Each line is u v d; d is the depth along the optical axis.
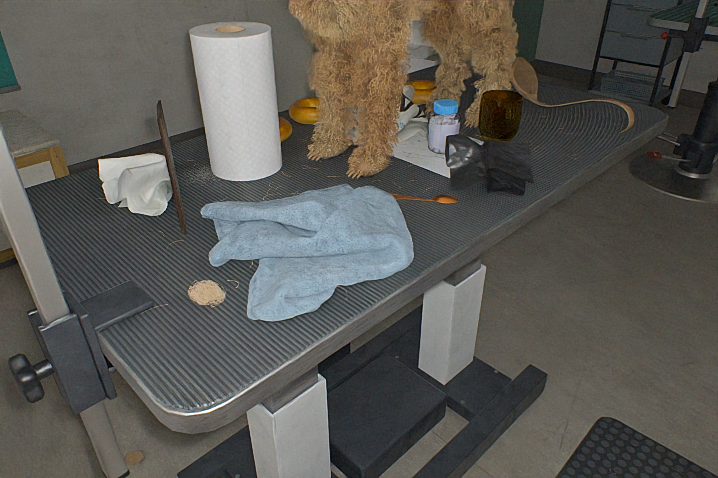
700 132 2.678
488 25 0.965
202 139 1.079
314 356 0.599
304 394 1.075
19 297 2.007
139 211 0.826
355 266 0.673
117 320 0.616
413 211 0.835
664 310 1.936
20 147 2.033
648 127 1.127
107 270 0.707
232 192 0.889
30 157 2.051
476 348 1.777
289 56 2.960
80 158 2.736
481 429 1.414
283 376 0.573
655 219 2.470
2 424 1.529
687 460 1.417
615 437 1.477
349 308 0.641
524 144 0.926
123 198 0.846
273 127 0.911
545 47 4.308
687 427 1.515
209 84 0.843
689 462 1.412
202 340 0.596
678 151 2.807
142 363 0.567
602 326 1.866
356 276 0.662
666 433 1.498
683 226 2.418
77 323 0.592
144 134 2.923
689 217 2.484
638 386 1.640
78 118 2.658
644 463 1.410
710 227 2.410
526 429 1.510
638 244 2.296
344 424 1.373
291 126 1.076
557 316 1.910
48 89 2.518
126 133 2.852
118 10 2.600
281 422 1.056
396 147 1.040
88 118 2.690
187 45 2.903
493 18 0.963
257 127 0.884
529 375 1.571
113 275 0.697
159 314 0.633
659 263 2.179
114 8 2.584
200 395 0.531
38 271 0.550
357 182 0.918
